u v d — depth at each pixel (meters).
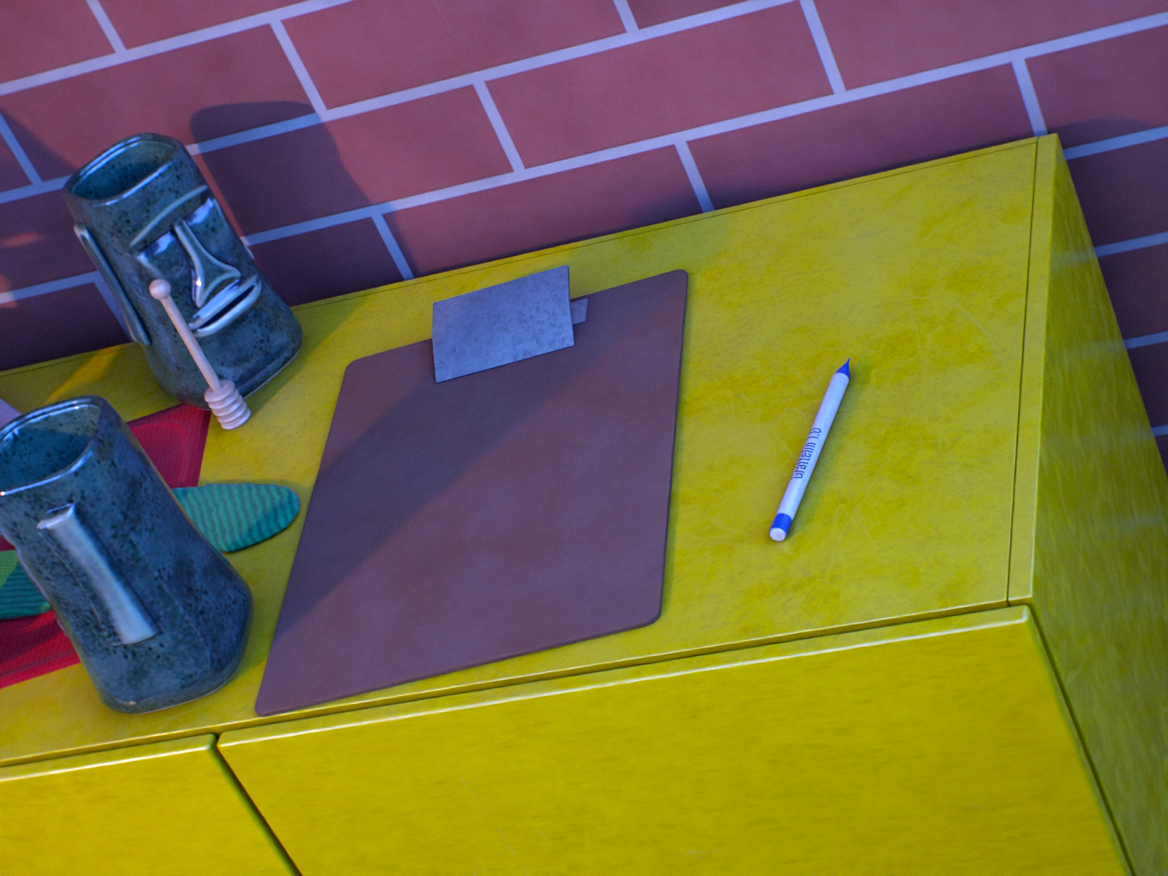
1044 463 1.206
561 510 1.307
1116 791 1.219
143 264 1.473
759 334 1.374
